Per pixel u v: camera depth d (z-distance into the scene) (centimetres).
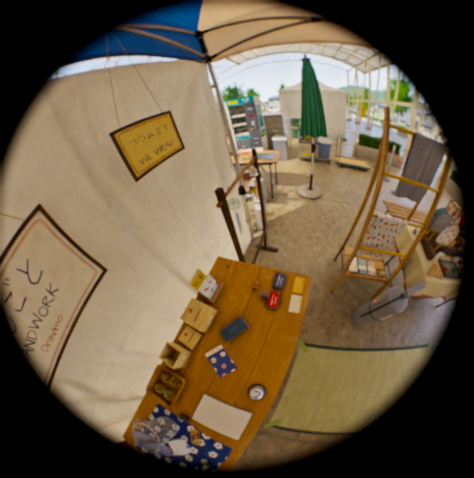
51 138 14.9
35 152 11.7
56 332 16.7
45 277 17.2
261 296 69.0
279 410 56.9
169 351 54.5
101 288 39.7
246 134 312.1
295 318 57.8
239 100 243.0
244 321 61.5
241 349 54.2
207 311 63.4
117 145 31.5
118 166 40.6
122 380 40.5
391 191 174.7
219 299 75.0
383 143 38.9
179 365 47.8
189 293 91.5
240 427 25.2
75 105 16.5
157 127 42.6
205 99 70.2
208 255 108.2
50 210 21.3
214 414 31.5
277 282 71.7
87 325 31.2
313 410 47.4
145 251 57.5
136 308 55.1
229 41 38.6
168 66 36.7
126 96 30.2
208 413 32.0
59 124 15.2
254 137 308.5
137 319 55.2
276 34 27.9
